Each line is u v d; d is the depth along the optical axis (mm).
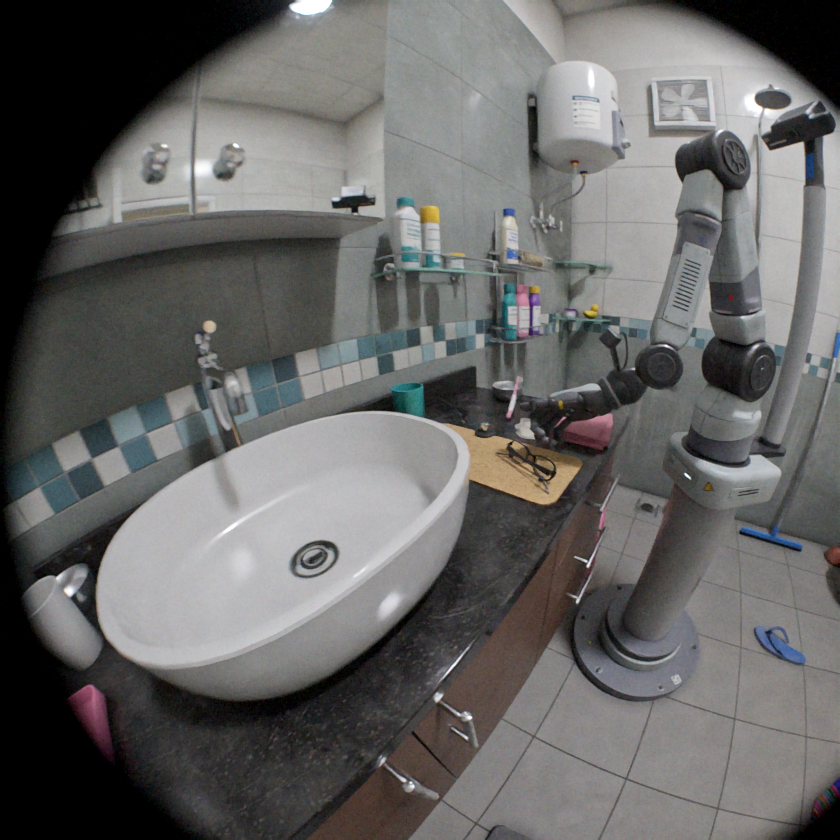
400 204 525
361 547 350
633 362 1532
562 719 740
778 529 1243
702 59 593
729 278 394
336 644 181
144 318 277
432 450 417
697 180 320
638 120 933
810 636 785
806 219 351
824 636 760
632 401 466
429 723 280
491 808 515
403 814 298
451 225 746
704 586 1130
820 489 1142
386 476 464
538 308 1113
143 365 296
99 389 244
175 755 118
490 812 506
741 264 367
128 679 156
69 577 204
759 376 448
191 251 302
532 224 1070
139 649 104
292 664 156
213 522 320
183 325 333
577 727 712
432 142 583
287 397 531
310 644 162
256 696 152
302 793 131
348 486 453
